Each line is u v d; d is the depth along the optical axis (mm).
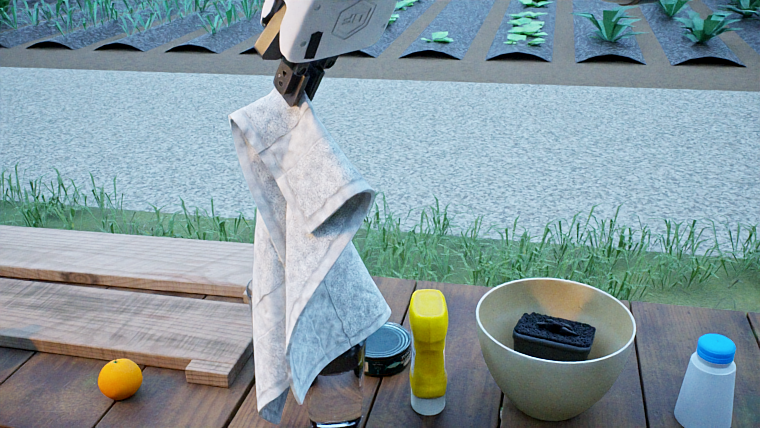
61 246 1271
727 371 809
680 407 851
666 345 997
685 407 842
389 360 938
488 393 912
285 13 538
